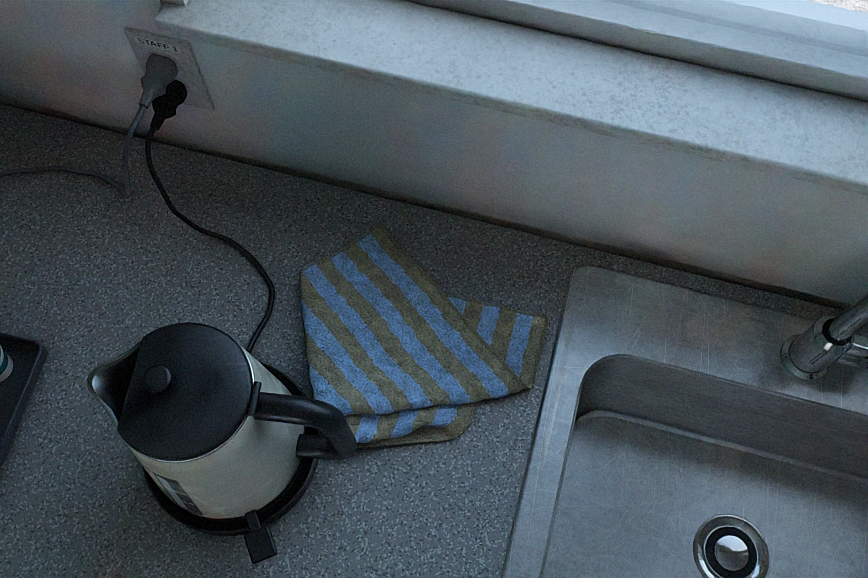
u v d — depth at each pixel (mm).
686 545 1030
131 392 701
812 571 1019
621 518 1042
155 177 932
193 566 855
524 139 856
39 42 940
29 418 915
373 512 878
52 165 1042
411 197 1036
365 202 1023
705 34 771
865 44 767
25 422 913
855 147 755
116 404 732
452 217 1016
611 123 764
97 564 856
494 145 880
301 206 1021
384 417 895
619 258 995
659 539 1032
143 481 889
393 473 894
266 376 770
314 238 1004
